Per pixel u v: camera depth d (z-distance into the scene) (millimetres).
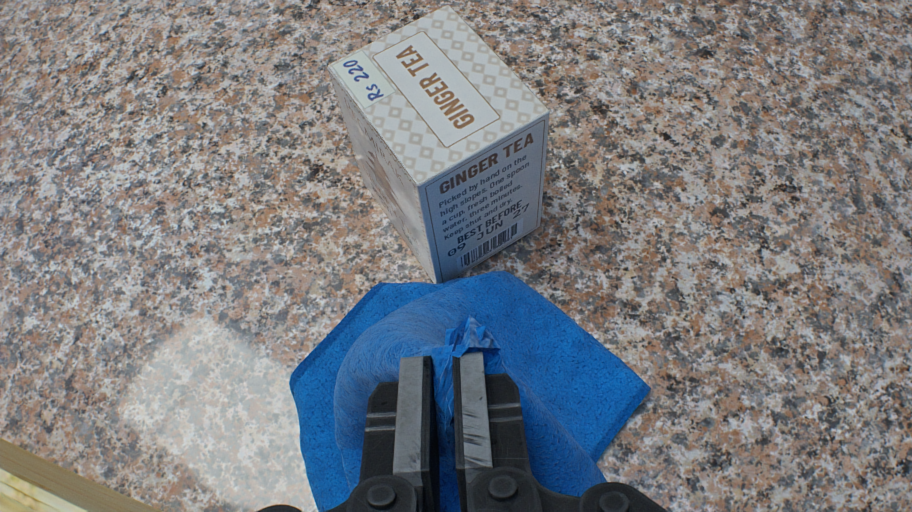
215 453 281
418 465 127
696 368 285
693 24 370
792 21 369
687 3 378
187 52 384
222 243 325
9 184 351
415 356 168
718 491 262
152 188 342
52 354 305
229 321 307
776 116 340
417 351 170
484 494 119
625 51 363
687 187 324
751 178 324
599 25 373
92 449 283
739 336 290
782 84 349
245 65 375
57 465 275
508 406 146
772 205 317
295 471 276
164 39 390
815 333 288
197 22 394
